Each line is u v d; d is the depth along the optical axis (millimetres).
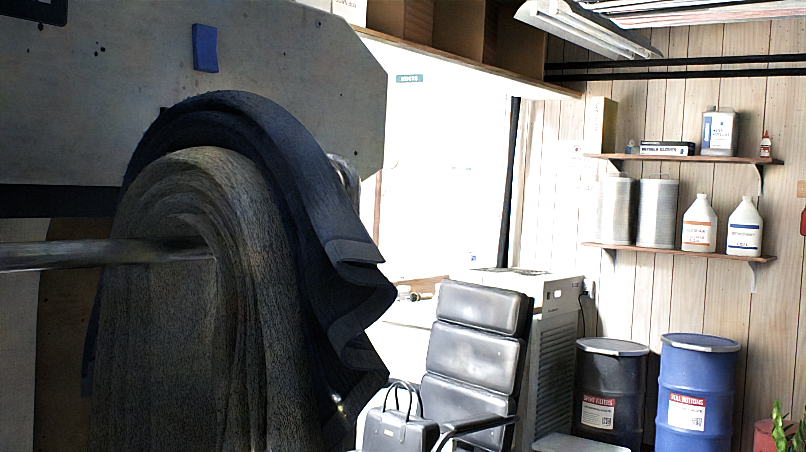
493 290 3083
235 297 502
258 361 482
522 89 4438
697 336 4334
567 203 4859
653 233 4347
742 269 4326
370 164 859
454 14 3894
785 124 4202
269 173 495
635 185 4636
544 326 4426
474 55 3837
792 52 4180
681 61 4419
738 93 4326
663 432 4173
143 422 538
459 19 3880
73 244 448
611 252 4639
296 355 481
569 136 4851
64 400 930
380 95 865
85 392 586
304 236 477
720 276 4388
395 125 5537
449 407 3161
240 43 696
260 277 474
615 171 4554
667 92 4531
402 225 5515
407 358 3681
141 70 616
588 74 4719
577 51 4817
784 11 1405
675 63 4440
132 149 614
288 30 743
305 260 473
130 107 610
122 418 545
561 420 4694
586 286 4753
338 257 454
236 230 483
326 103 794
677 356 4103
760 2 1358
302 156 492
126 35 603
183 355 534
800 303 4174
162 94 633
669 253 4258
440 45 3939
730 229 4137
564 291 4565
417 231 5450
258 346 481
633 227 4645
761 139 4267
